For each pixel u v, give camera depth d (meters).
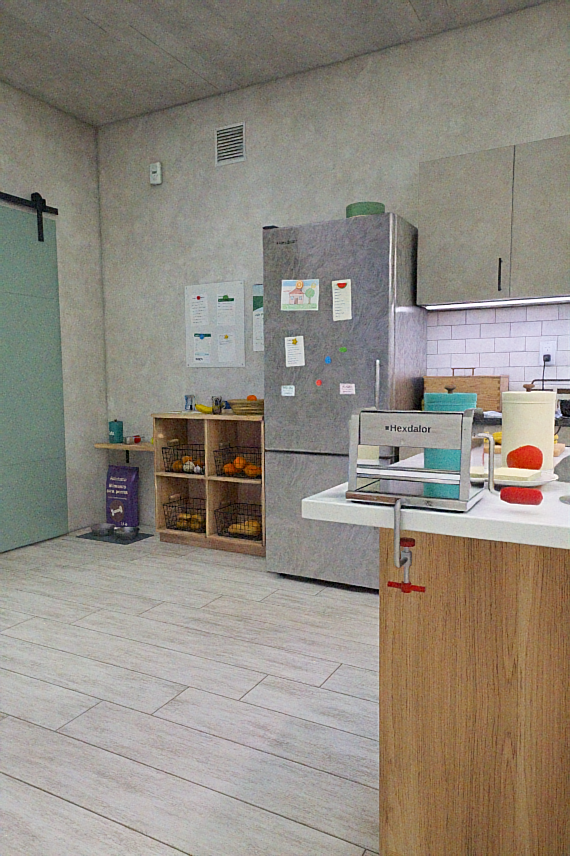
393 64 3.472
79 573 3.486
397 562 0.868
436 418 0.878
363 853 1.443
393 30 3.307
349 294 2.989
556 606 1.076
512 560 1.104
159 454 4.081
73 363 4.404
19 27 3.278
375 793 1.640
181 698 2.123
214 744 1.858
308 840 1.480
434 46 3.361
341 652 2.460
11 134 3.921
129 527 4.316
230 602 3.012
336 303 3.025
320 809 1.582
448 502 0.855
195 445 4.313
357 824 1.530
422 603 1.190
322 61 3.613
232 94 3.971
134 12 3.138
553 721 1.095
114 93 4.001
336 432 3.080
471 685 1.158
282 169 3.845
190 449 4.274
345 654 2.442
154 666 2.357
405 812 1.243
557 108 3.107
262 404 3.754
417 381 3.311
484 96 3.261
